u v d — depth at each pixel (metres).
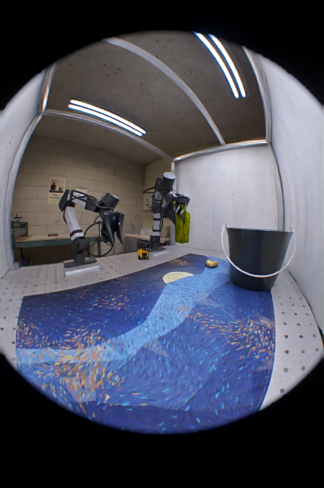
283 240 0.263
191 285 0.438
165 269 0.613
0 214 0.186
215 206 1.036
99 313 0.243
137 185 2.558
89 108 0.702
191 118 1.096
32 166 0.845
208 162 1.035
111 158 1.955
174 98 0.769
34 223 1.046
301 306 0.151
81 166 1.532
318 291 0.111
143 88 0.607
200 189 1.122
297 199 0.345
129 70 0.330
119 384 0.068
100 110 0.773
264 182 0.709
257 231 0.301
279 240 0.266
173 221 0.504
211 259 0.786
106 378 0.073
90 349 0.125
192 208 1.195
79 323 0.186
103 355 0.122
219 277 0.494
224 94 0.568
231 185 0.915
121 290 0.381
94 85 0.404
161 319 0.253
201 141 1.607
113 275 0.501
